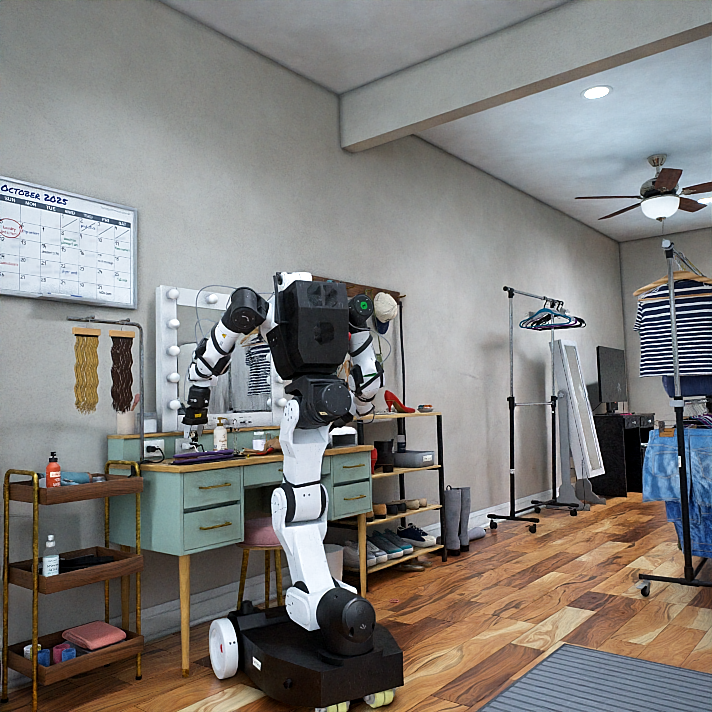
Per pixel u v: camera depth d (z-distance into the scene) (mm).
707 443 3328
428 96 3679
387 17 3276
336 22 3306
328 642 2108
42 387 2548
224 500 2566
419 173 4747
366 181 4249
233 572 3207
